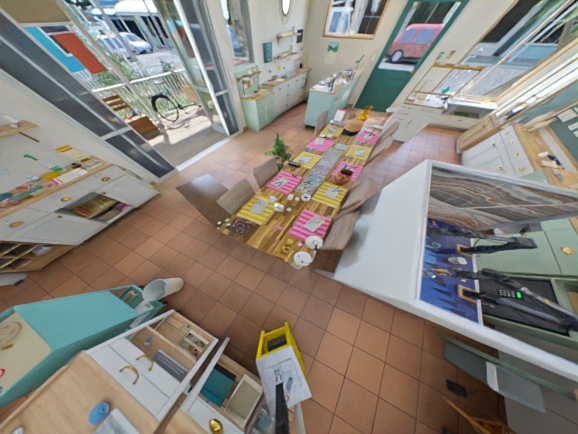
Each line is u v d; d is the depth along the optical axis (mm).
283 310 1528
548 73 2652
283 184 1594
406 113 2757
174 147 3259
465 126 3550
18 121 1252
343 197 1512
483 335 431
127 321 1110
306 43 3653
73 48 2302
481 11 2457
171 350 1033
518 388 1060
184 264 1797
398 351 1348
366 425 1112
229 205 1313
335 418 1130
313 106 3231
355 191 1446
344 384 1231
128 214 2222
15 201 1292
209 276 1720
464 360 1203
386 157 3052
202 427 697
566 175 1472
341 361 1310
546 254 1203
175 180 2651
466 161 2771
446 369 1282
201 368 1285
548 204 877
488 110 3296
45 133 1395
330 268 1771
